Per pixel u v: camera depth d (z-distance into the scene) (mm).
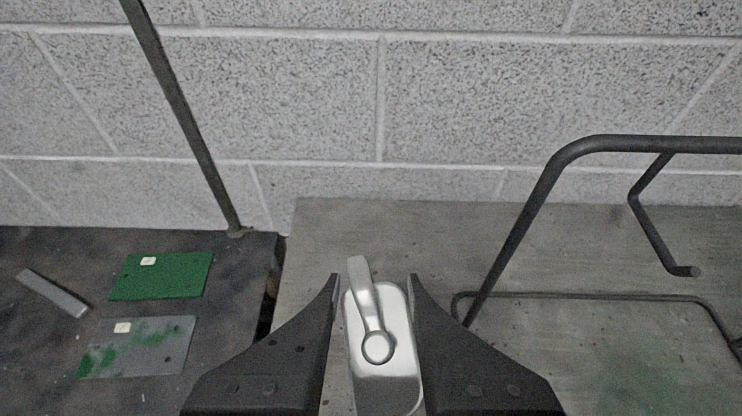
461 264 519
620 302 485
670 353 442
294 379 117
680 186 591
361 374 174
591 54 423
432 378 119
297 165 572
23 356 541
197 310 590
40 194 639
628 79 446
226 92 472
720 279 509
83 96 482
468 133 516
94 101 487
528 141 525
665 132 511
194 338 561
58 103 490
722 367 433
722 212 587
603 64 432
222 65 443
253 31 413
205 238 681
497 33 409
